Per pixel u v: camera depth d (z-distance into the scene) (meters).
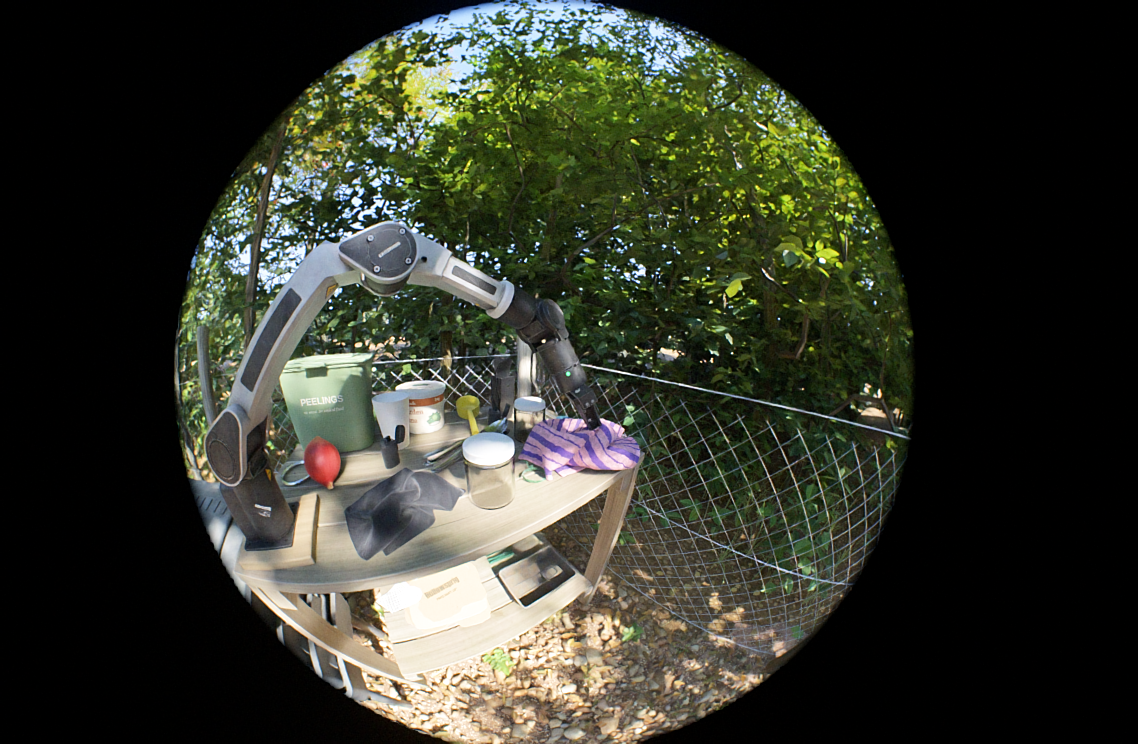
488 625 0.349
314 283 0.111
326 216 0.623
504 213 1.272
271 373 0.094
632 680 0.200
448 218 1.290
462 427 0.525
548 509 0.267
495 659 0.306
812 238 0.310
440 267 0.200
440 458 0.326
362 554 0.128
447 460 0.351
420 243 0.177
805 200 0.225
